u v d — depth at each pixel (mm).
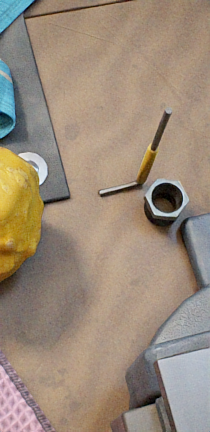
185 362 335
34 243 404
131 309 442
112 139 475
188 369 334
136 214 461
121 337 436
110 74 489
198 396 331
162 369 333
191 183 470
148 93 487
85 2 504
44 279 443
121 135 476
